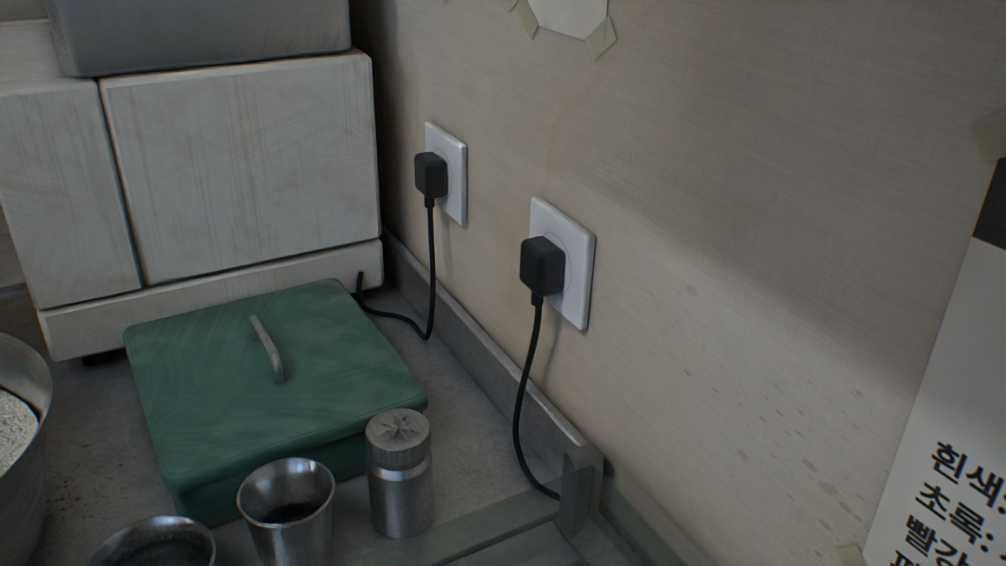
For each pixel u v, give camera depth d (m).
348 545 0.616
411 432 0.592
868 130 0.354
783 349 0.432
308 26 0.759
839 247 0.383
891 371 0.372
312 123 0.795
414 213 0.901
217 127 0.750
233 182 0.782
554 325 0.662
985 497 0.342
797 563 0.460
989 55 0.300
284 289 0.826
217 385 0.680
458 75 0.718
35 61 0.737
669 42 0.458
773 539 0.475
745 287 0.448
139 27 0.687
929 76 0.323
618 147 0.525
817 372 0.414
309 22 0.758
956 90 0.314
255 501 0.589
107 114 0.700
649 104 0.487
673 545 0.575
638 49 0.484
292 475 0.604
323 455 0.650
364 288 0.917
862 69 0.350
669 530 0.575
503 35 0.628
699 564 0.550
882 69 0.341
